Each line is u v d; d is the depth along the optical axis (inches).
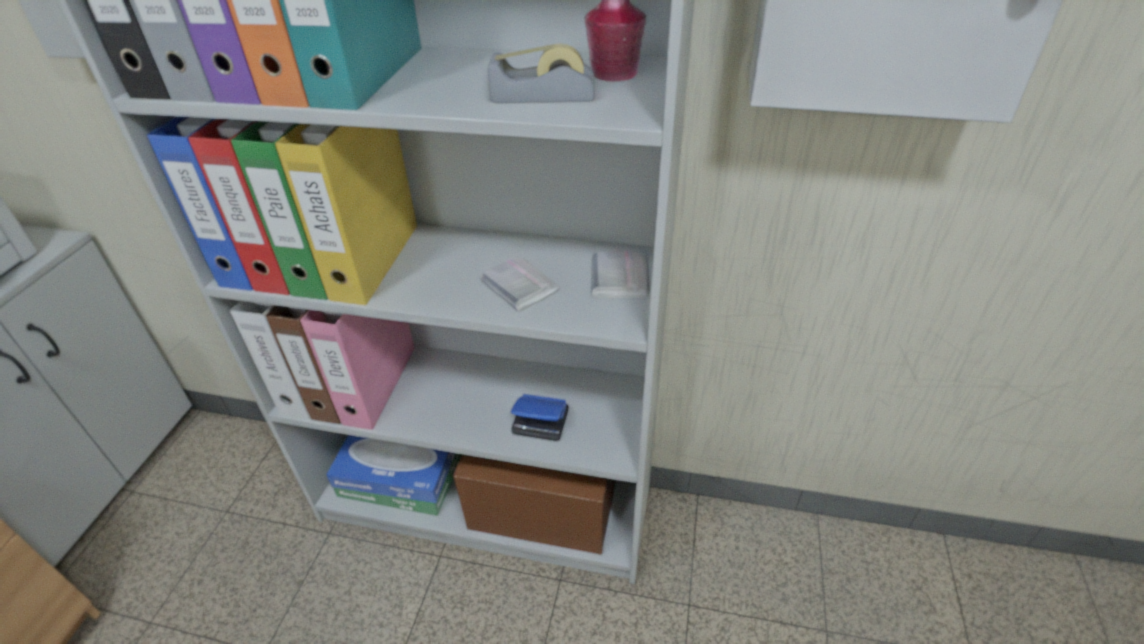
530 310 45.71
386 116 35.90
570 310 45.58
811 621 60.70
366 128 44.19
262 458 77.51
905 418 57.81
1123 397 51.15
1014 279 46.67
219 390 79.71
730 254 50.71
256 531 69.89
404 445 69.03
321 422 57.91
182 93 38.16
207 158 40.99
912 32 32.64
